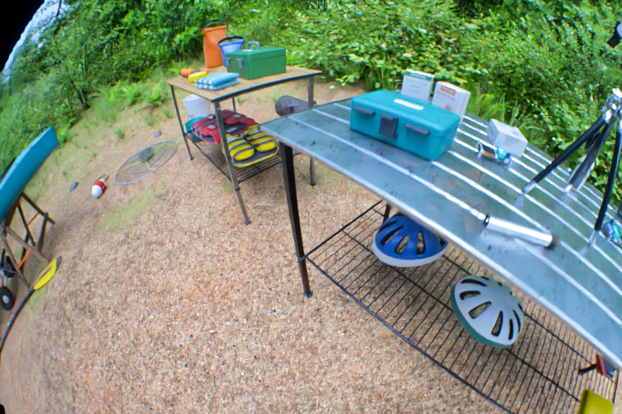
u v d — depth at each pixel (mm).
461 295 679
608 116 224
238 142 1183
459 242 296
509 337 587
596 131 253
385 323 666
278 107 2098
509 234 310
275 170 1595
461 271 1183
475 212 339
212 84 734
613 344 198
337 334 918
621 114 203
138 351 690
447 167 414
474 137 542
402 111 398
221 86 751
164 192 1365
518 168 467
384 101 419
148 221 1176
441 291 1095
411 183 366
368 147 429
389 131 414
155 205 1273
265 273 1062
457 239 297
